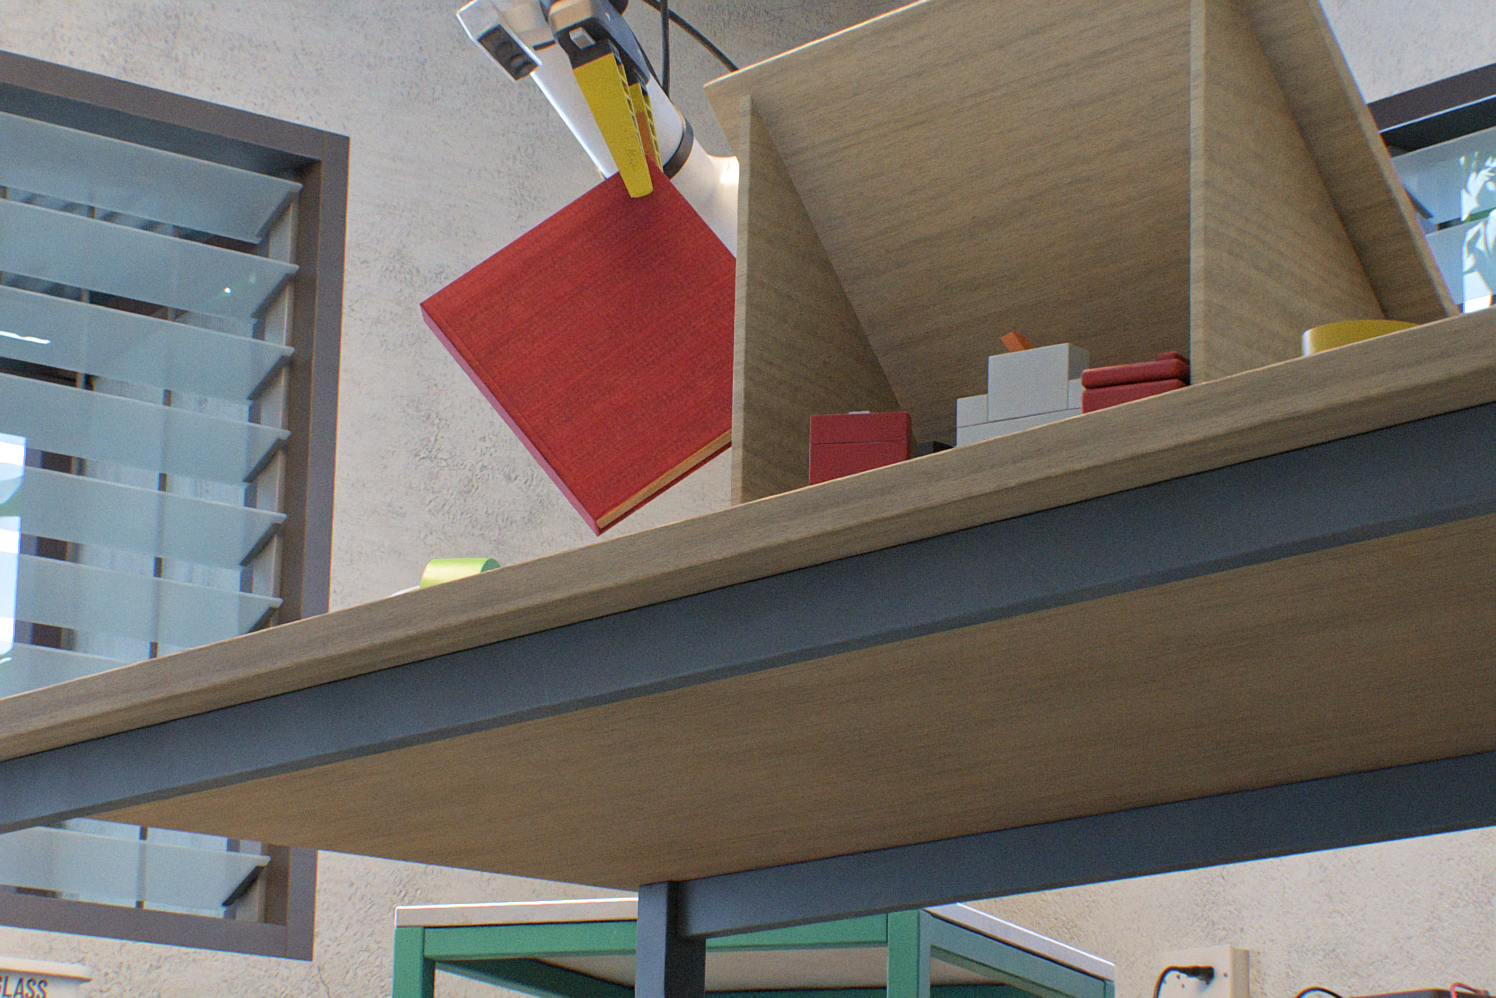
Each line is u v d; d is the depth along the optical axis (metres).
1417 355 1.744
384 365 5.636
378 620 2.305
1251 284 1.937
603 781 2.708
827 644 2.073
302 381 5.582
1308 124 1.974
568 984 3.697
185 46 5.526
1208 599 2.146
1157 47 2.015
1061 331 2.137
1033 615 2.193
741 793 2.739
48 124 5.510
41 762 2.645
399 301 5.667
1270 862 5.358
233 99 5.558
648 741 2.567
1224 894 5.412
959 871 2.877
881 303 2.214
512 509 5.726
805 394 2.192
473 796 2.775
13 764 2.671
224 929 5.353
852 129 2.173
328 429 5.567
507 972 3.593
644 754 2.611
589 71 3.061
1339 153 1.969
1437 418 1.785
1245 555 1.865
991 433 2.060
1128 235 2.079
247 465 5.656
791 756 2.605
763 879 3.037
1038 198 2.108
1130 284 2.092
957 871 2.879
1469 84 5.302
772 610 2.109
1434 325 1.739
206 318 7.578
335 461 5.567
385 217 5.675
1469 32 5.316
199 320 7.596
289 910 5.415
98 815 2.885
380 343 5.638
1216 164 1.935
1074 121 2.070
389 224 5.677
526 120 5.844
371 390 5.617
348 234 5.635
